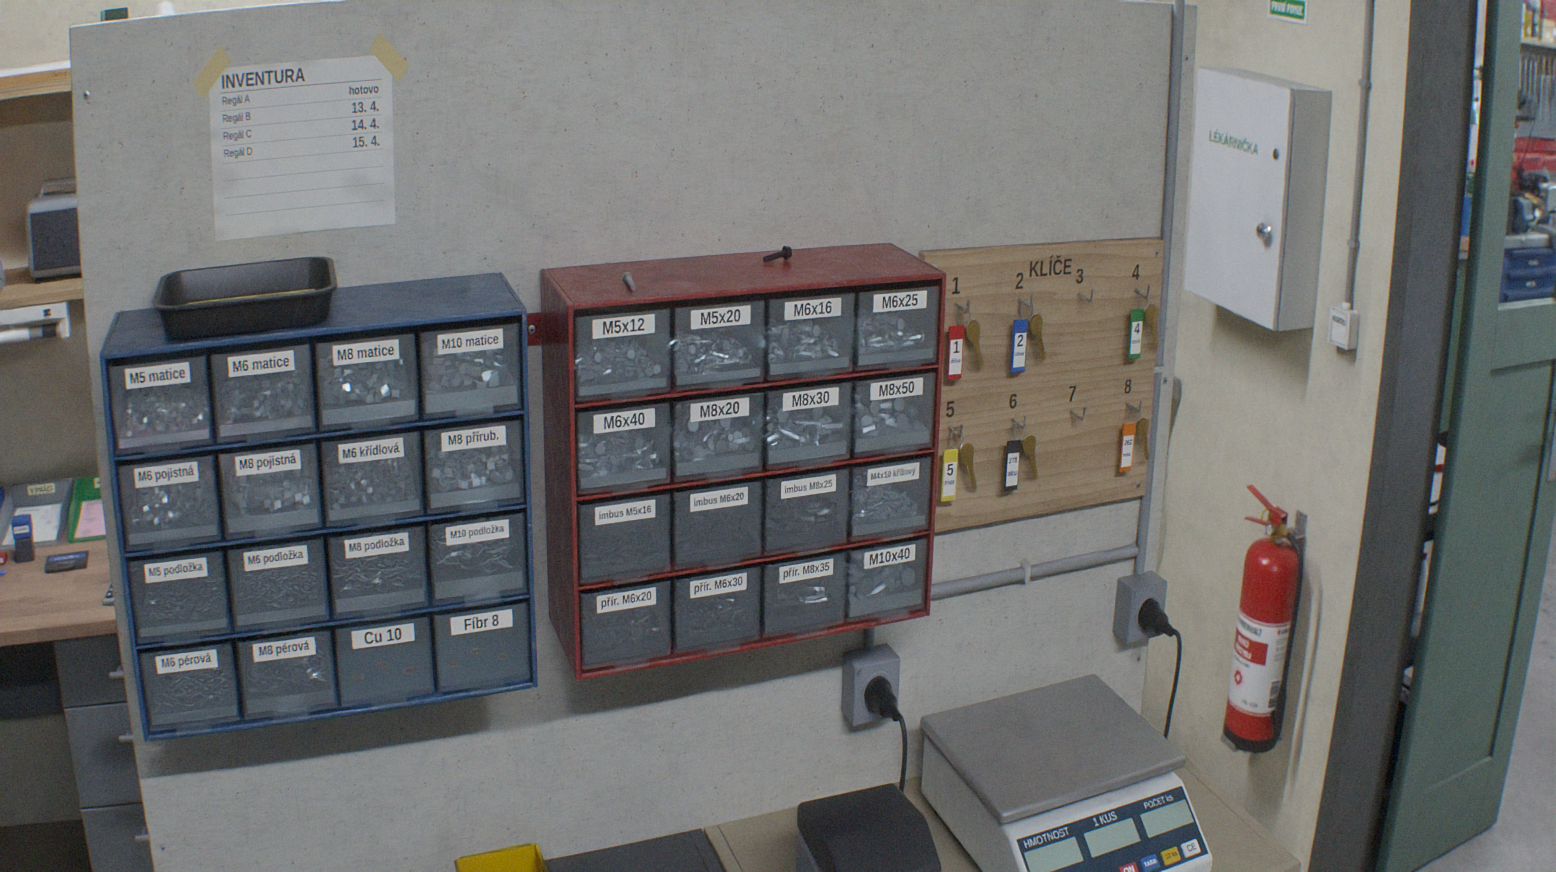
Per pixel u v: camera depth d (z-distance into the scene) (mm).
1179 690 3682
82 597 2635
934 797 1764
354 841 1570
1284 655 3135
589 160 1500
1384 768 3125
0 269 2719
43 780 3222
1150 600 1905
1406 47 2692
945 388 1722
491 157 1457
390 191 1420
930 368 1577
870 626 1600
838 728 1800
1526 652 3232
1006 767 1662
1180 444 3623
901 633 1804
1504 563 3103
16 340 2720
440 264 1461
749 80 1550
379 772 1564
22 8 2808
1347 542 2999
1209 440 3498
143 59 1285
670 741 1706
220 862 1508
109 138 1288
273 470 1291
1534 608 3202
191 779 1473
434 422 1346
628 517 1451
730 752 1744
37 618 2532
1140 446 1870
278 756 1510
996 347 1738
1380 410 2860
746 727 1744
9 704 3077
